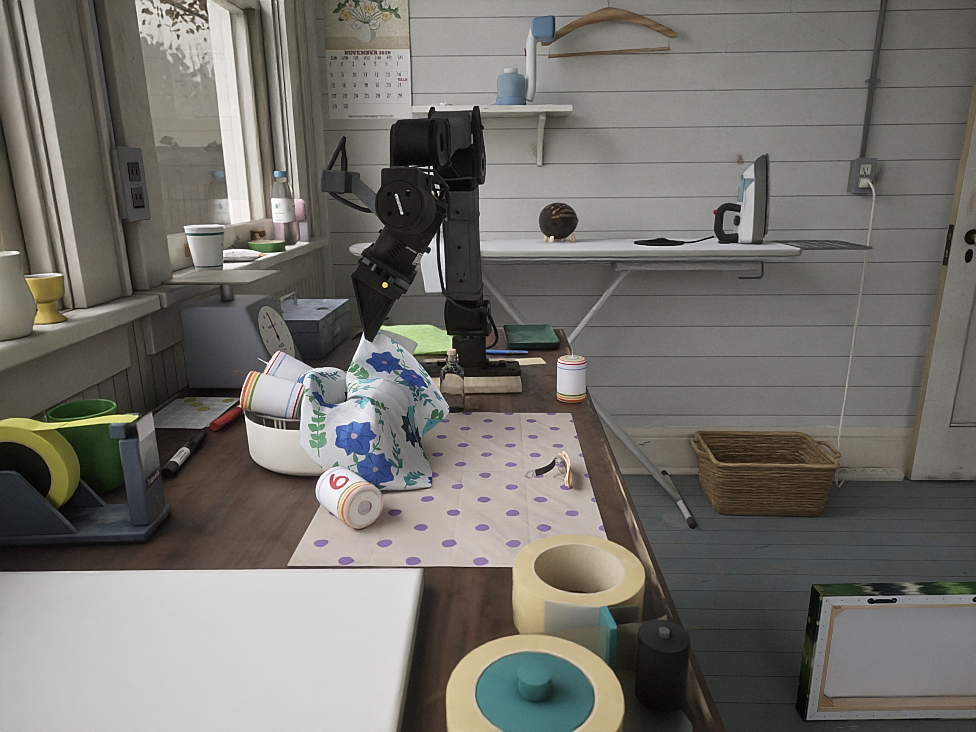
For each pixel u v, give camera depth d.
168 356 1.311
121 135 1.113
